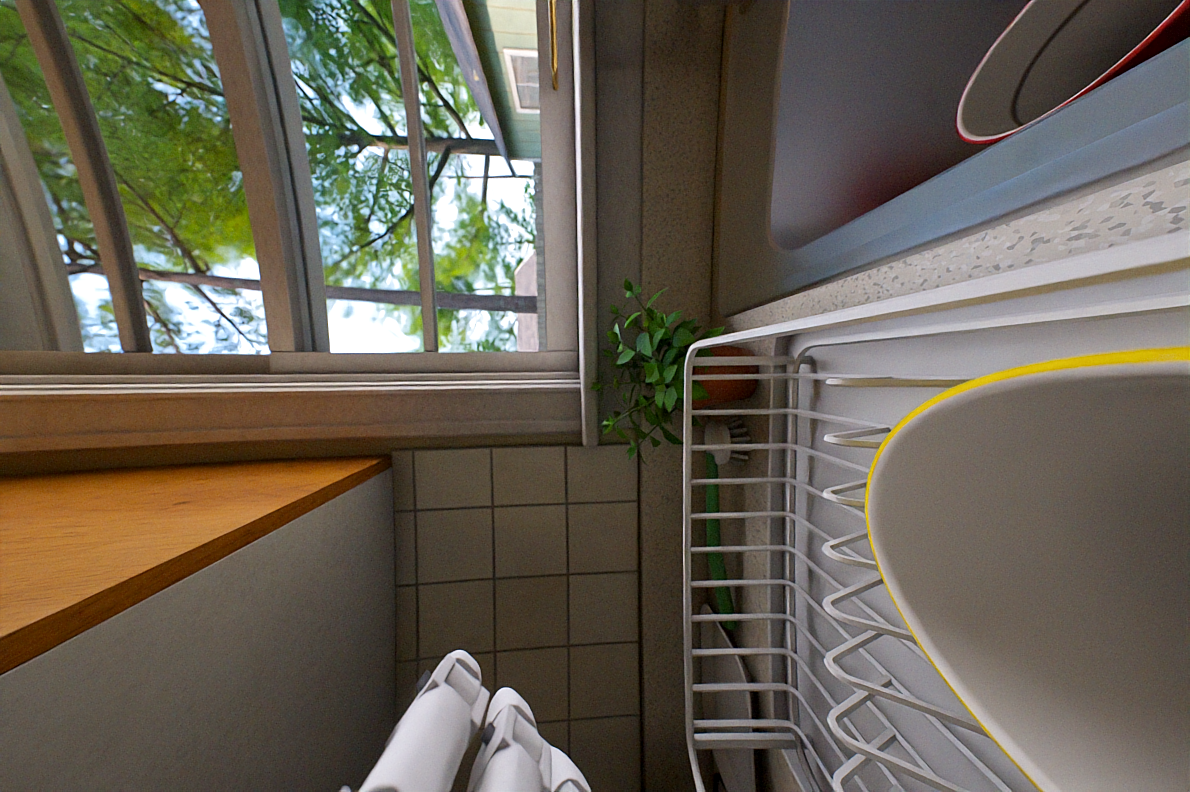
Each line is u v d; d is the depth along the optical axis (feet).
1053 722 0.247
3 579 0.729
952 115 1.032
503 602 1.557
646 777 1.615
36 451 1.382
